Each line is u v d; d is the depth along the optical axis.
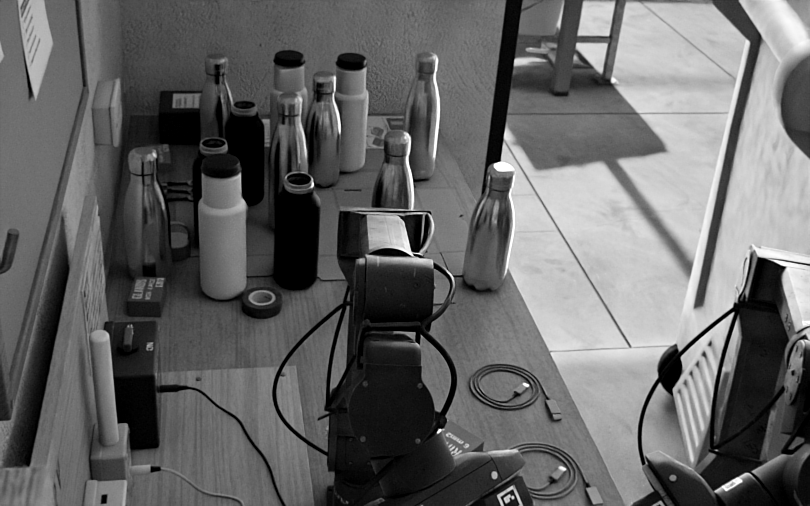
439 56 2.286
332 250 1.765
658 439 2.678
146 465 1.188
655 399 2.825
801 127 1.573
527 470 1.320
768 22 1.779
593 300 3.247
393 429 0.662
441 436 0.734
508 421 1.403
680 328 2.681
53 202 1.107
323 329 1.563
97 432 1.165
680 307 3.246
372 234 0.863
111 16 1.942
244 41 2.192
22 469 0.269
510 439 1.371
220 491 1.234
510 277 1.733
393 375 0.663
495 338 1.573
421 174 2.005
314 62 2.243
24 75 0.953
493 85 2.345
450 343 1.554
